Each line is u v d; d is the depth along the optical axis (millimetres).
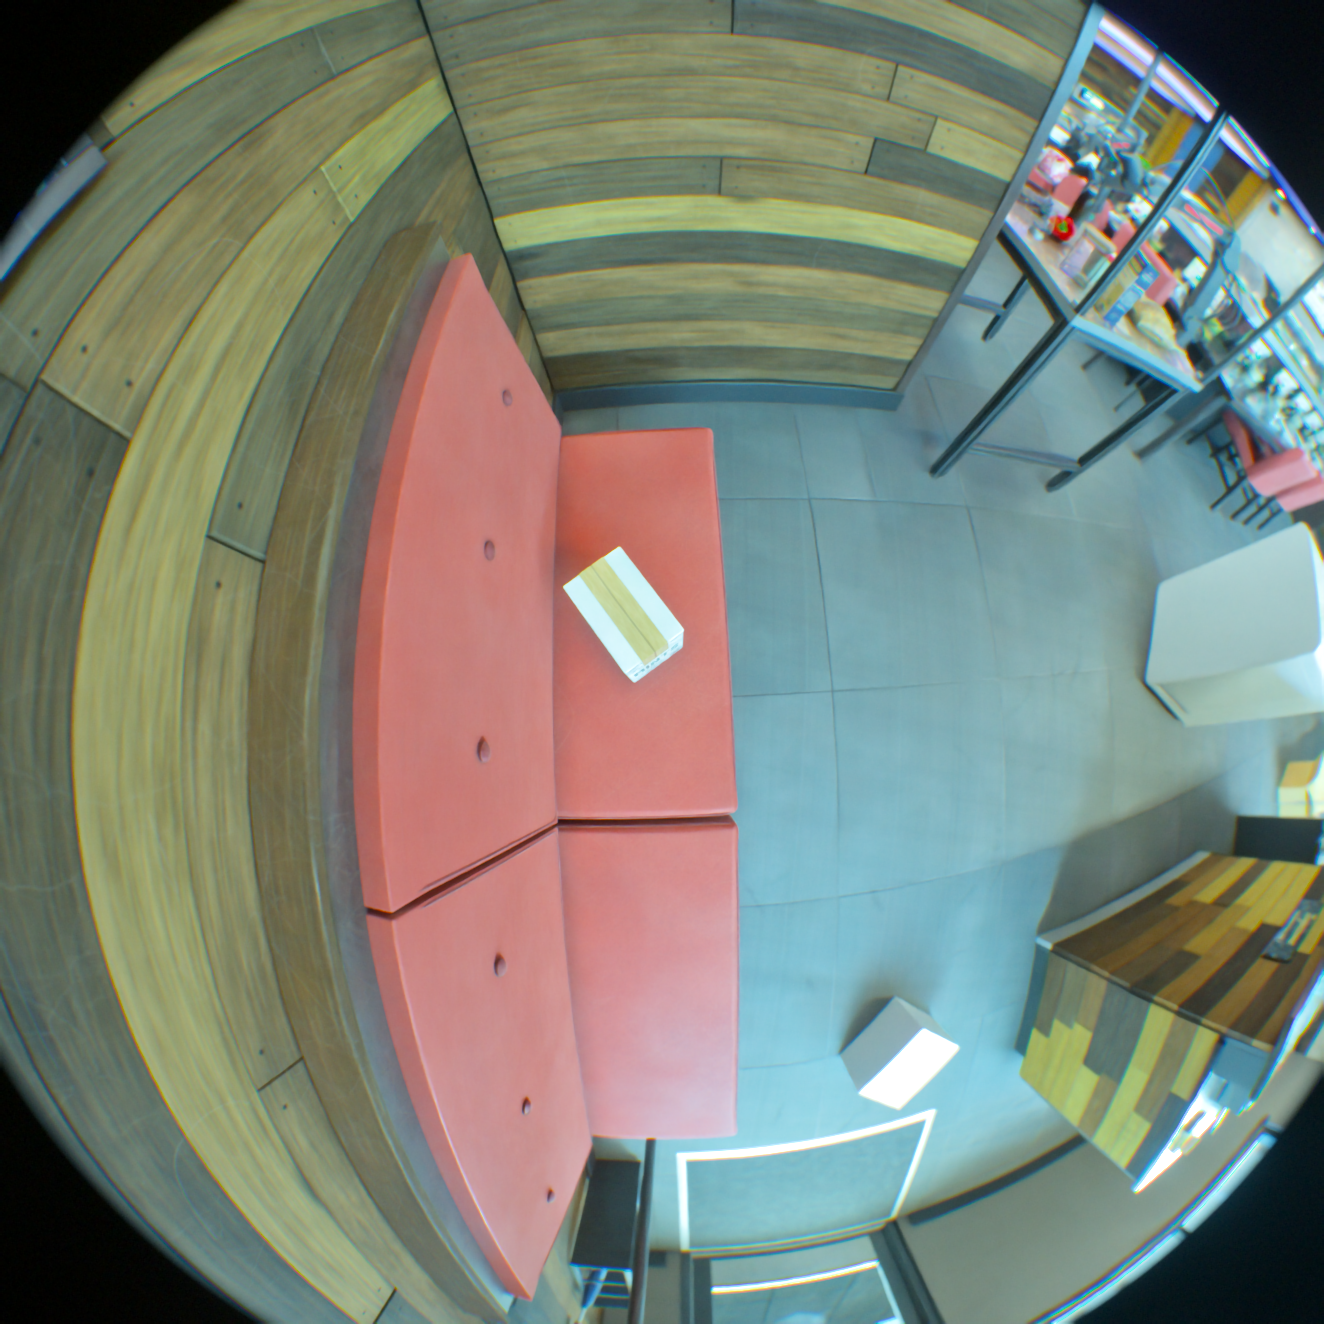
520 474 674
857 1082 900
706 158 583
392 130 285
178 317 150
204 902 203
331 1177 172
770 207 699
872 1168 932
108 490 137
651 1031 711
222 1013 174
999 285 1565
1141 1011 521
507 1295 184
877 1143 963
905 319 991
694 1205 934
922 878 1157
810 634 1289
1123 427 885
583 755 805
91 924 93
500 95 386
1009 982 1065
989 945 1100
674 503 878
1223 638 818
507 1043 450
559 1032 619
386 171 321
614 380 1319
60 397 73
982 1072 996
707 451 896
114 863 130
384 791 341
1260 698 670
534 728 701
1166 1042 382
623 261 866
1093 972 766
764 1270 710
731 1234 880
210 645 251
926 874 1159
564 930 729
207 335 188
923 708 1242
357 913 309
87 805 119
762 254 842
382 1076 260
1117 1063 508
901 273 835
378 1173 203
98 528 134
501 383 593
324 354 341
